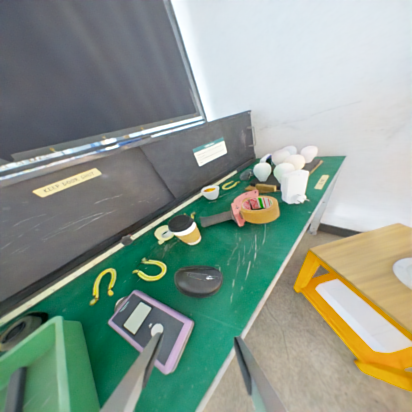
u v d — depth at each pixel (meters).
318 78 0.512
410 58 0.388
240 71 0.631
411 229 0.393
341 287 0.556
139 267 0.352
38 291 0.335
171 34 0.590
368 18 0.382
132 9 0.490
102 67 0.486
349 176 0.681
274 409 0.055
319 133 0.628
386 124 0.497
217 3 0.523
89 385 0.185
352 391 0.473
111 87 0.516
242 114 0.624
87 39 0.445
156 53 0.580
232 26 0.543
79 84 0.465
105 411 0.051
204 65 0.699
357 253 0.374
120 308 0.250
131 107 0.581
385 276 0.317
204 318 0.226
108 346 0.226
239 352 0.085
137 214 0.449
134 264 0.365
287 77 0.557
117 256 0.409
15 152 0.420
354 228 0.870
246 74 0.627
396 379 0.342
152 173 0.439
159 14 0.543
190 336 0.211
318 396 0.481
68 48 0.424
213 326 0.215
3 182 0.245
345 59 0.450
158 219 0.494
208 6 0.542
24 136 0.423
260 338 0.636
